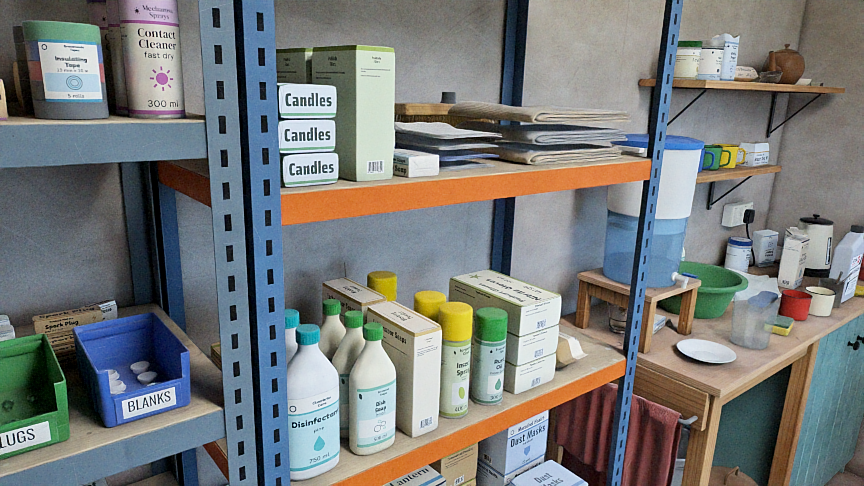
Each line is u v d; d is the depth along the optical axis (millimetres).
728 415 2228
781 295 1991
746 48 2303
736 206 2454
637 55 1885
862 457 2595
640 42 1880
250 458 806
